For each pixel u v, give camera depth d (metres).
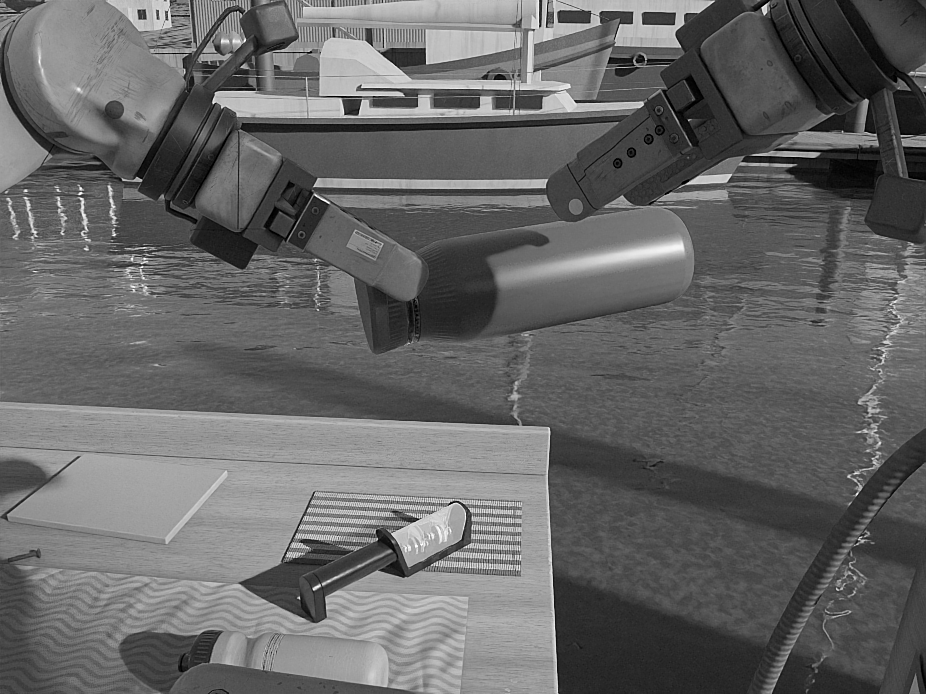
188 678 0.192
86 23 0.386
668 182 0.454
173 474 1.210
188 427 1.260
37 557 1.022
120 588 0.966
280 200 0.438
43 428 1.283
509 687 0.826
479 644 0.887
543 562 1.032
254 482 1.214
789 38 0.335
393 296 0.452
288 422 1.243
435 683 0.828
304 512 1.138
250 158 0.404
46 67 0.365
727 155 0.366
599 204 0.395
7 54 0.368
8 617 0.908
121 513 1.105
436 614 0.933
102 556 1.028
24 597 0.943
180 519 1.094
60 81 0.371
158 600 0.947
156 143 0.406
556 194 0.407
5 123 0.375
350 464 1.262
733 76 0.338
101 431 1.276
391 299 0.487
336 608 0.940
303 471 1.248
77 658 0.850
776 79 0.327
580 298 0.526
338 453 1.256
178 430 1.264
